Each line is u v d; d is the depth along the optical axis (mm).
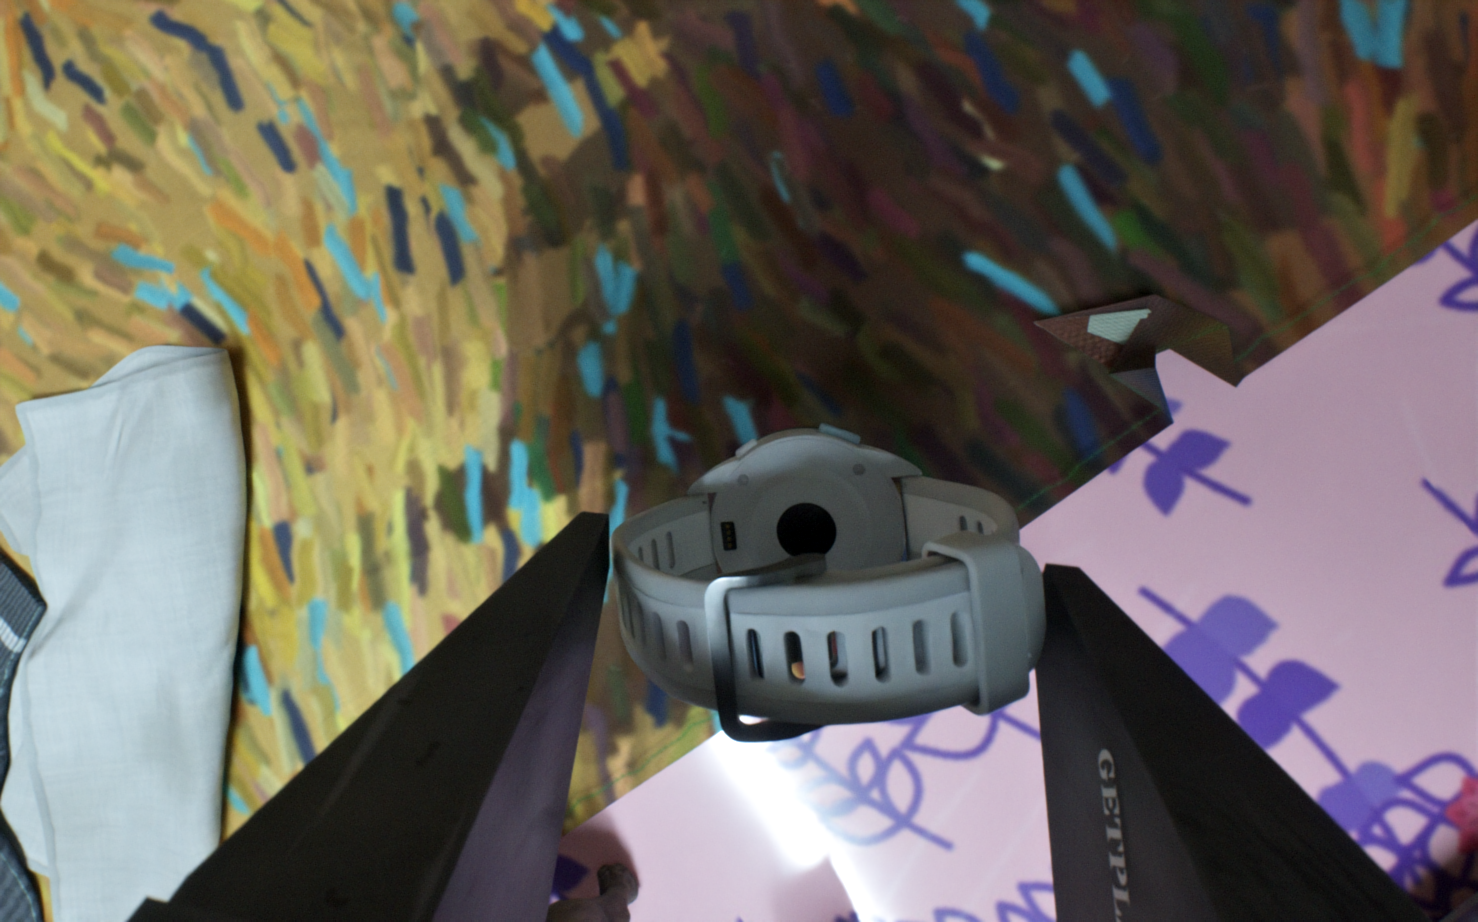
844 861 255
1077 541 248
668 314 274
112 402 304
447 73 294
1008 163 256
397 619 287
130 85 320
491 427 284
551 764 104
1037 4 257
